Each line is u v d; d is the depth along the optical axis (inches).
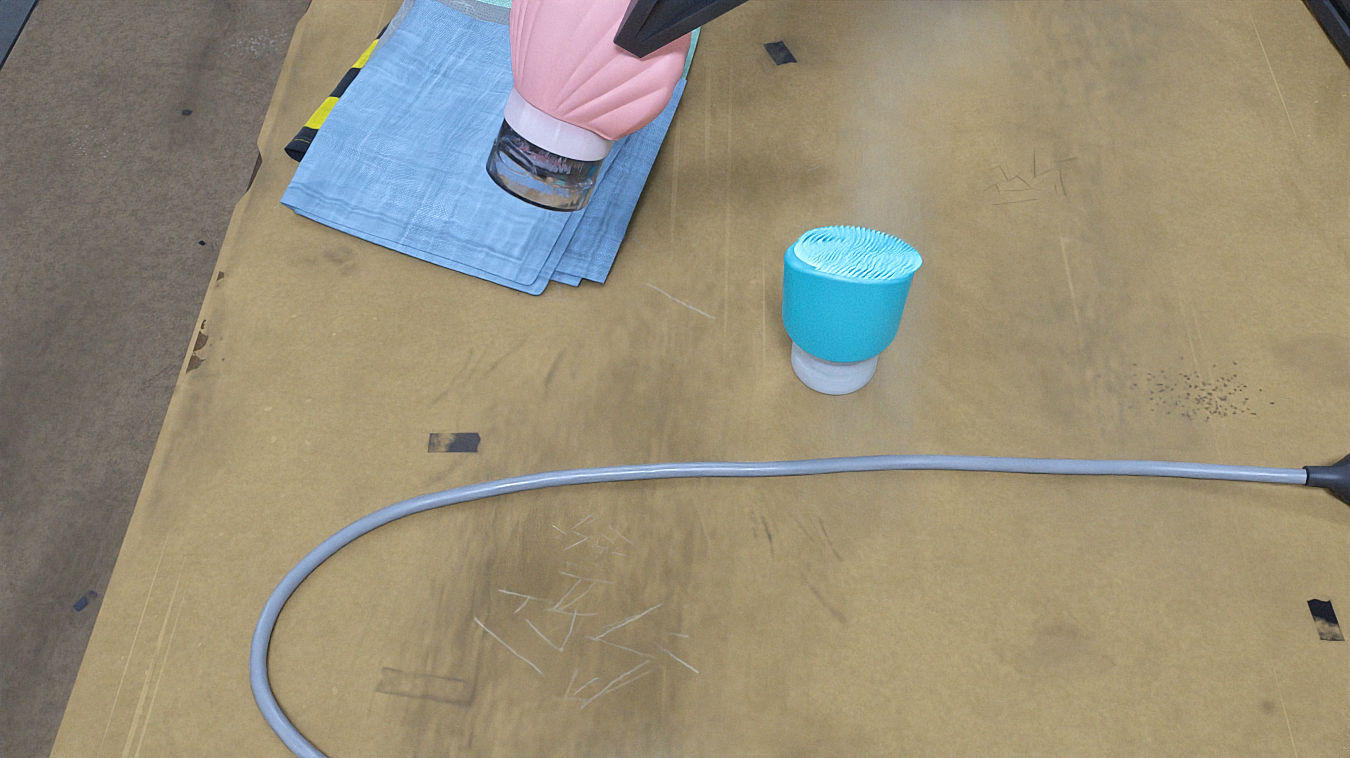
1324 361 21.98
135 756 17.83
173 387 64.33
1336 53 26.89
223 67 79.10
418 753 17.86
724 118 25.70
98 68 79.06
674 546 19.83
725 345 22.21
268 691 18.20
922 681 18.49
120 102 77.17
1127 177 24.68
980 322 22.51
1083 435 21.07
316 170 24.10
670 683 18.47
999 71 26.55
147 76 78.60
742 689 18.42
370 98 24.77
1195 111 25.81
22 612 56.86
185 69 78.99
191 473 20.64
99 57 79.69
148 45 80.38
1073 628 18.99
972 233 23.80
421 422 21.24
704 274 23.19
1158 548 19.80
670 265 23.33
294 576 19.27
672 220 24.00
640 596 19.31
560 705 18.28
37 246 70.11
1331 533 19.95
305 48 27.02
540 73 16.16
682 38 15.84
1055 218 24.03
